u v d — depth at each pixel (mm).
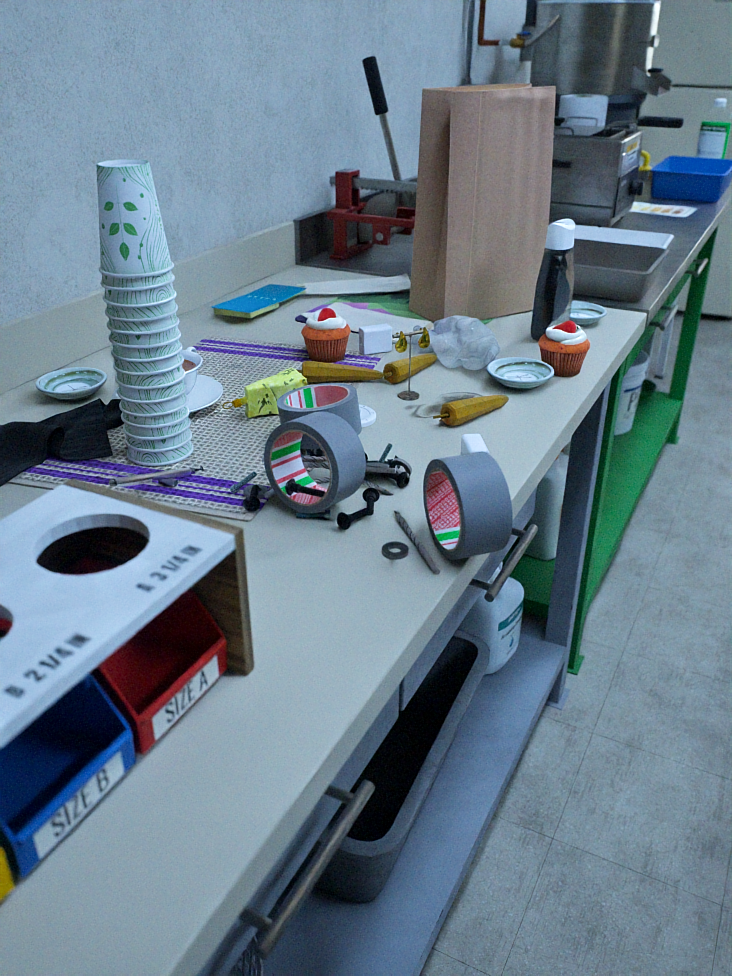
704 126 2640
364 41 1917
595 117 2198
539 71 2503
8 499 945
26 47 1139
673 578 2360
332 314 1290
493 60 2632
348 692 676
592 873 1549
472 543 796
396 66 2078
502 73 2725
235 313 1466
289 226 1776
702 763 1777
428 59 2227
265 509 926
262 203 1704
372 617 760
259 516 913
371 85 1811
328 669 700
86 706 599
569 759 1787
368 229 1874
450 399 1189
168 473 956
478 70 2543
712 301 4281
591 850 1592
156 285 912
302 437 1023
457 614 999
